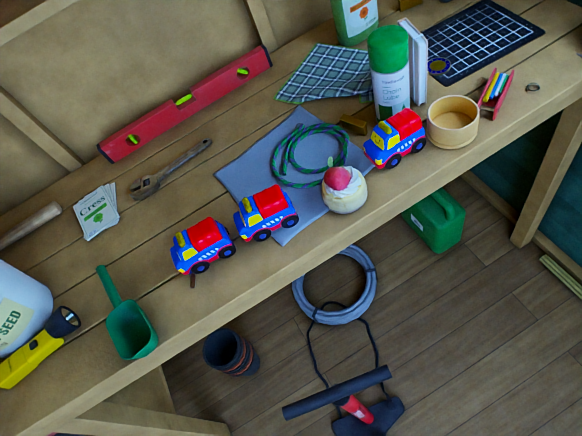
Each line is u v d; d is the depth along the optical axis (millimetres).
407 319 1386
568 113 882
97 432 803
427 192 735
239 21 907
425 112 736
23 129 815
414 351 1325
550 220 1305
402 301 1423
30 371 670
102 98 881
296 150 770
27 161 898
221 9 868
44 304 714
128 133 870
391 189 669
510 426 1145
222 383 1443
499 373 1224
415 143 667
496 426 1155
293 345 1447
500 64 748
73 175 923
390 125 641
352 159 721
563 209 1217
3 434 624
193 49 902
